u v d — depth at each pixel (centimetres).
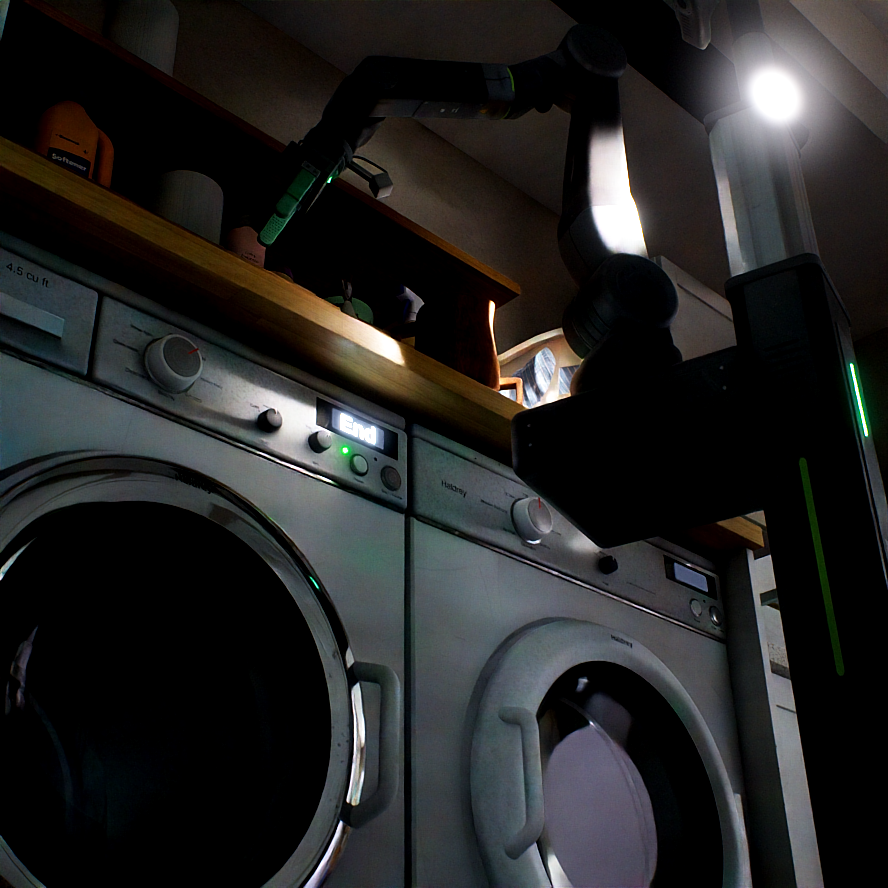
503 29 300.9
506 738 149.8
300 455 149.2
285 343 152.6
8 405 124.2
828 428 133.3
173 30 240.8
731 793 178.0
